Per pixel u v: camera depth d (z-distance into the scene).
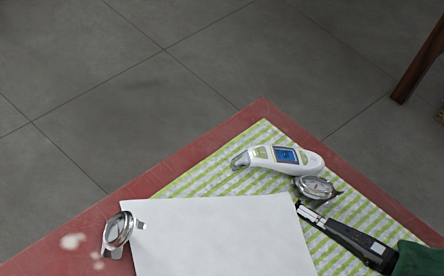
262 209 1.229
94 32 2.678
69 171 2.280
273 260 1.171
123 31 2.702
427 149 2.540
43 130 2.366
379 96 2.670
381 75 2.741
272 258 1.173
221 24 2.798
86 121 2.413
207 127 2.468
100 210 1.191
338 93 2.652
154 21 2.758
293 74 2.681
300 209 1.225
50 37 2.632
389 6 3.004
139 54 2.639
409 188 2.421
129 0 2.812
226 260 1.159
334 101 2.624
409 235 1.238
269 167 1.244
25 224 2.143
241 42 2.750
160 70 2.603
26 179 2.240
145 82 2.558
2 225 2.130
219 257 1.160
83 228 1.166
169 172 1.257
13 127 2.358
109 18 2.735
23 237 2.115
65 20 2.696
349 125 2.561
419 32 2.926
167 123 2.455
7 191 2.204
